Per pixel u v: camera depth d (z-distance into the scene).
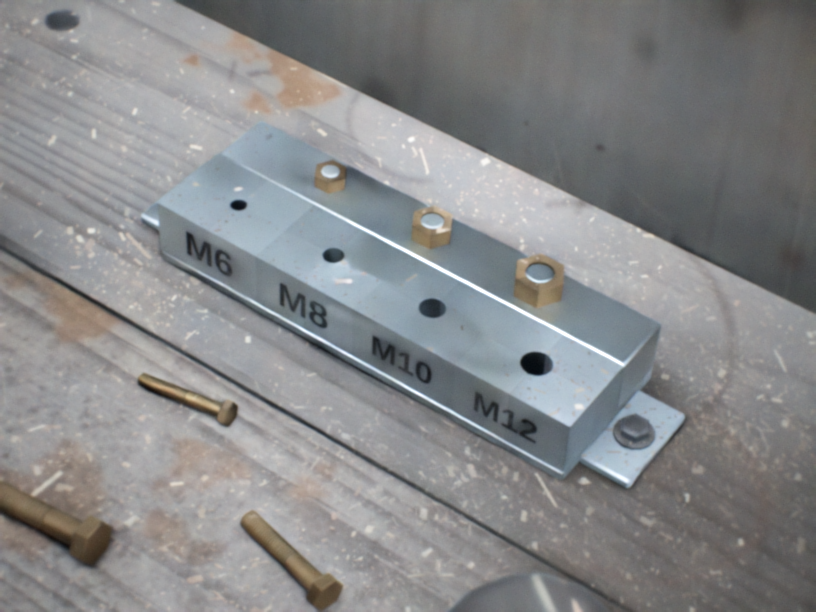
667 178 0.891
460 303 0.778
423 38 0.934
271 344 0.804
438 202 0.871
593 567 0.729
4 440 0.763
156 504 0.743
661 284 0.839
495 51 0.910
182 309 0.817
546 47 0.889
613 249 0.854
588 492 0.755
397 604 0.715
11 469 0.753
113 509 0.741
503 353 0.759
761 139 0.844
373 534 0.737
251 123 0.904
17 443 0.762
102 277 0.828
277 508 0.744
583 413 0.740
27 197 0.862
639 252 0.853
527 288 0.773
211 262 0.814
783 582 0.728
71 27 0.950
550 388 0.747
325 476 0.756
